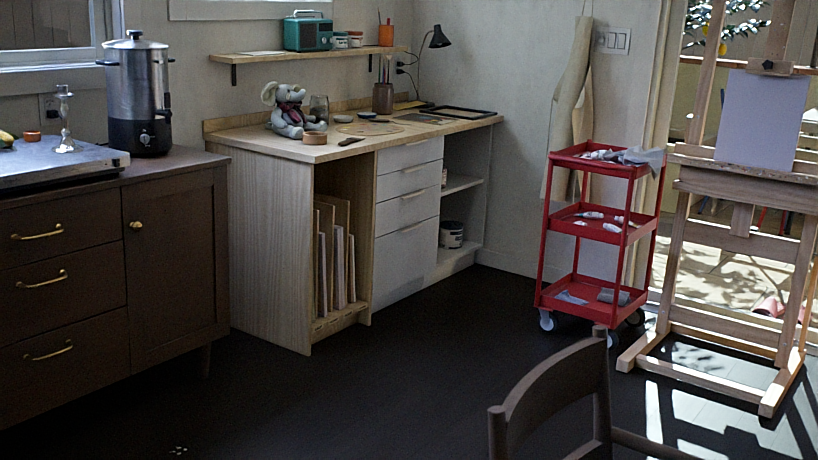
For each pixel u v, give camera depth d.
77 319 2.385
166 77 2.664
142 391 2.845
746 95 3.054
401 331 3.430
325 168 3.414
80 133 2.784
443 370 3.107
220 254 2.803
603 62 3.689
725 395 3.028
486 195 4.145
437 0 4.115
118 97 2.602
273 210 3.100
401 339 3.355
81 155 2.360
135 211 2.474
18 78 2.550
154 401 2.784
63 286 2.324
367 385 2.964
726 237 3.204
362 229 3.369
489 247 4.251
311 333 3.250
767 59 2.949
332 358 3.159
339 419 2.729
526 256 4.135
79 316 2.388
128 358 2.569
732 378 3.165
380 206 3.356
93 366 2.466
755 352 3.354
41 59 2.672
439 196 3.726
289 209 3.050
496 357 3.237
